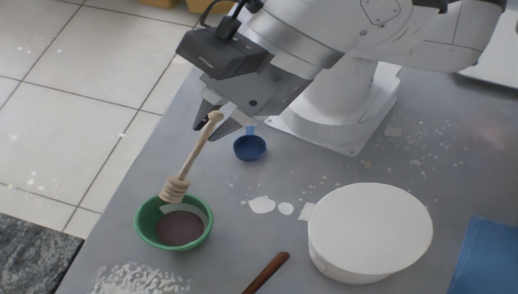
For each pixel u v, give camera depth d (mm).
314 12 440
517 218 753
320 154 803
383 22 458
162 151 810
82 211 1687
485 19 552
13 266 738
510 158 794
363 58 641
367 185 642
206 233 697
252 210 768
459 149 802
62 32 1993
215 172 794
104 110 1841
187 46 407
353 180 784
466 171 786
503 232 737
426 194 772
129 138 1793
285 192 779
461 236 744
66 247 749
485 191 772
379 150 804
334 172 790
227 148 810
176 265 736
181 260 739
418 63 584
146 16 2013
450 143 806
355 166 794
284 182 785
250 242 748
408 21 467
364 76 667
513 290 704
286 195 777
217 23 1990
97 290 722
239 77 484
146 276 730
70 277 730
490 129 815
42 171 1748
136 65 1918
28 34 1994
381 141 810
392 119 825
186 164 530
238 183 786
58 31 1995
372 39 473
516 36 868
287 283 722
